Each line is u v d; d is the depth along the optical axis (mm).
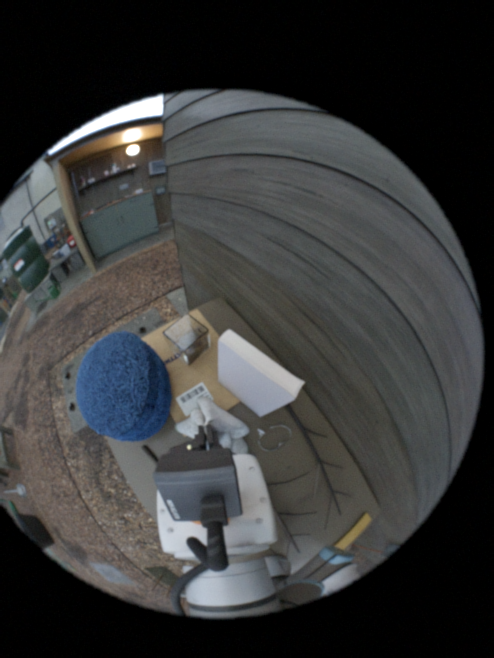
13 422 748
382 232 88
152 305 1484
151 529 610
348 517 192
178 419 353
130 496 731
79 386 230
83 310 1503
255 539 61
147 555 450
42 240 3049
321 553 87
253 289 398
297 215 178
